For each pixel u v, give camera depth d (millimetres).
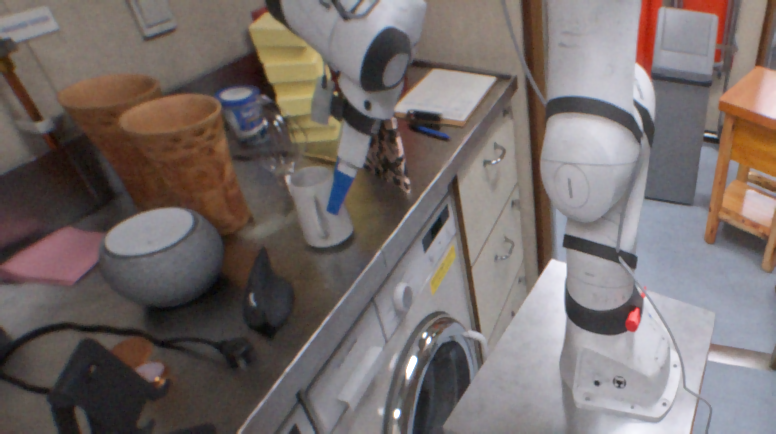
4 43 722
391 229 911
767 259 2561
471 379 1418
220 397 650
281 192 984
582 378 761
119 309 739
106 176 909
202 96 838
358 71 653
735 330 2273
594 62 495
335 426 874
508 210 1635
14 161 796
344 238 883
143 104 801
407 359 1078
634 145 552
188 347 702
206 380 667
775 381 2080
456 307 1351
